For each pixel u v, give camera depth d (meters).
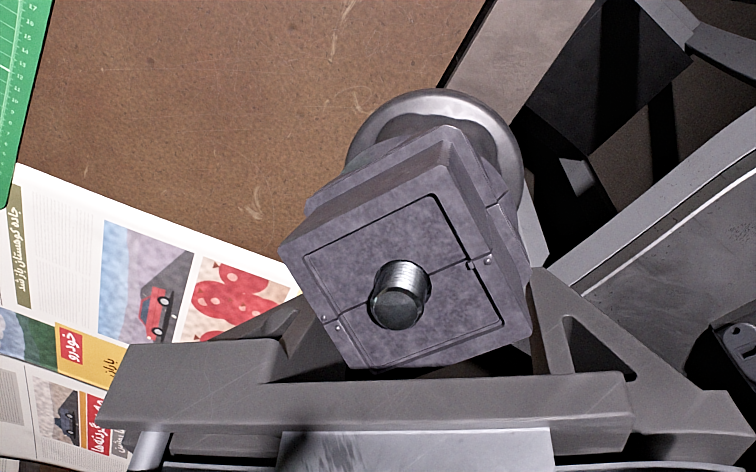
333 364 0.118
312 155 0.307
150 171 0.327
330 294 0.098
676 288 0.349
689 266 0.335
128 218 0.355
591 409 0.064
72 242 0.376
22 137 0.320
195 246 0.365
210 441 0.084
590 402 0.065
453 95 0.163
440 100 0.163
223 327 0.421
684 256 0.330
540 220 1.331
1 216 0.367
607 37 0.728
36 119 0.310
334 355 0.119
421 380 0.073
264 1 0.253
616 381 0.066
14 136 0.317
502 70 0.262
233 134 0.304
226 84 0.284
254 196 0.332
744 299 0.349
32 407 0.556
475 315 0.093
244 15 0.258
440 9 0.247
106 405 0.081
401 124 0.156
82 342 0.459
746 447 0.082
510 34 0.250
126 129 0.309
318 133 0.298
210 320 0.416
